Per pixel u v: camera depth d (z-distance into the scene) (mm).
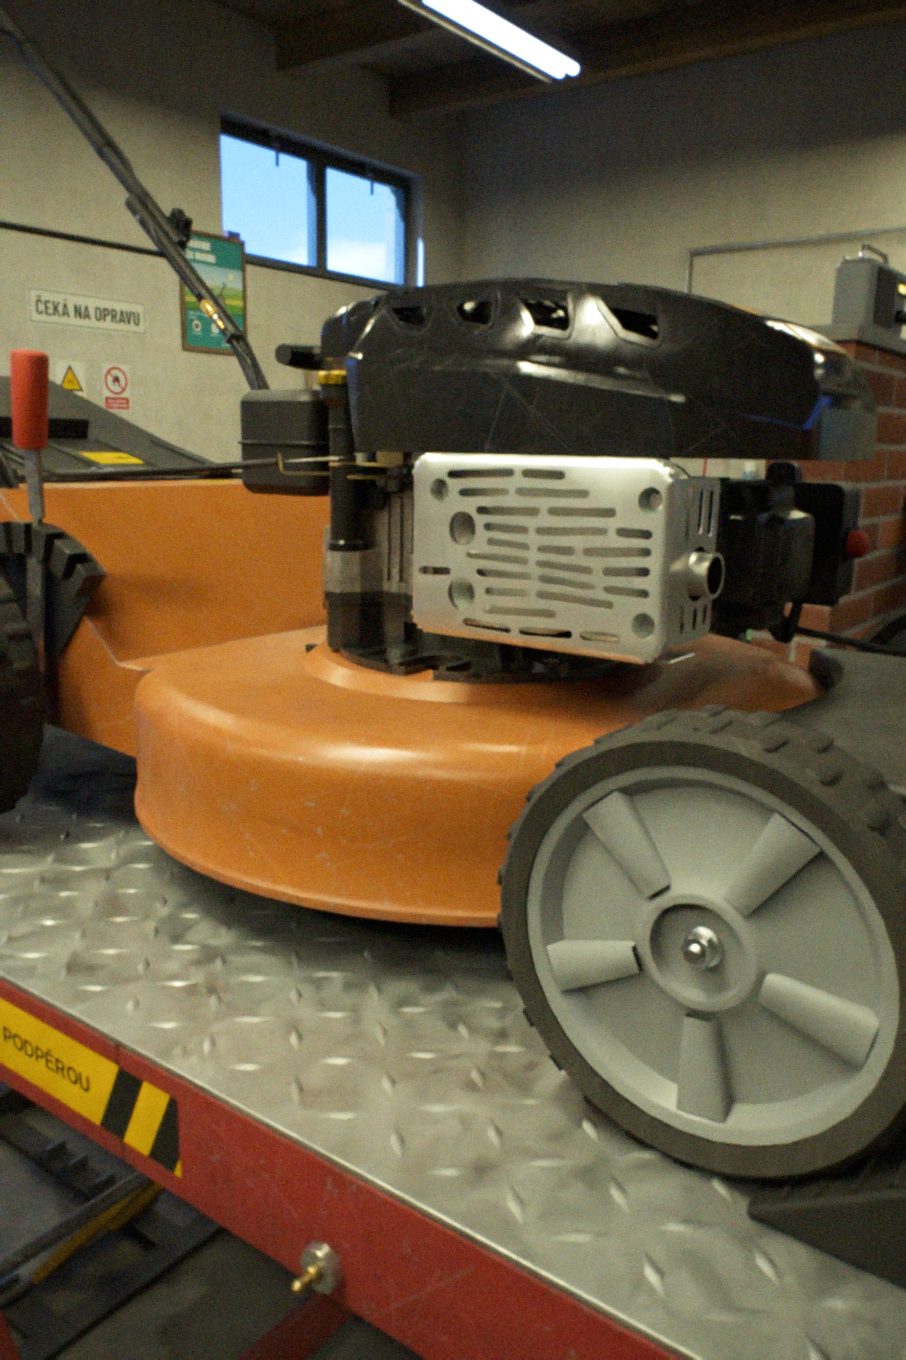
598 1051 484
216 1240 1442
